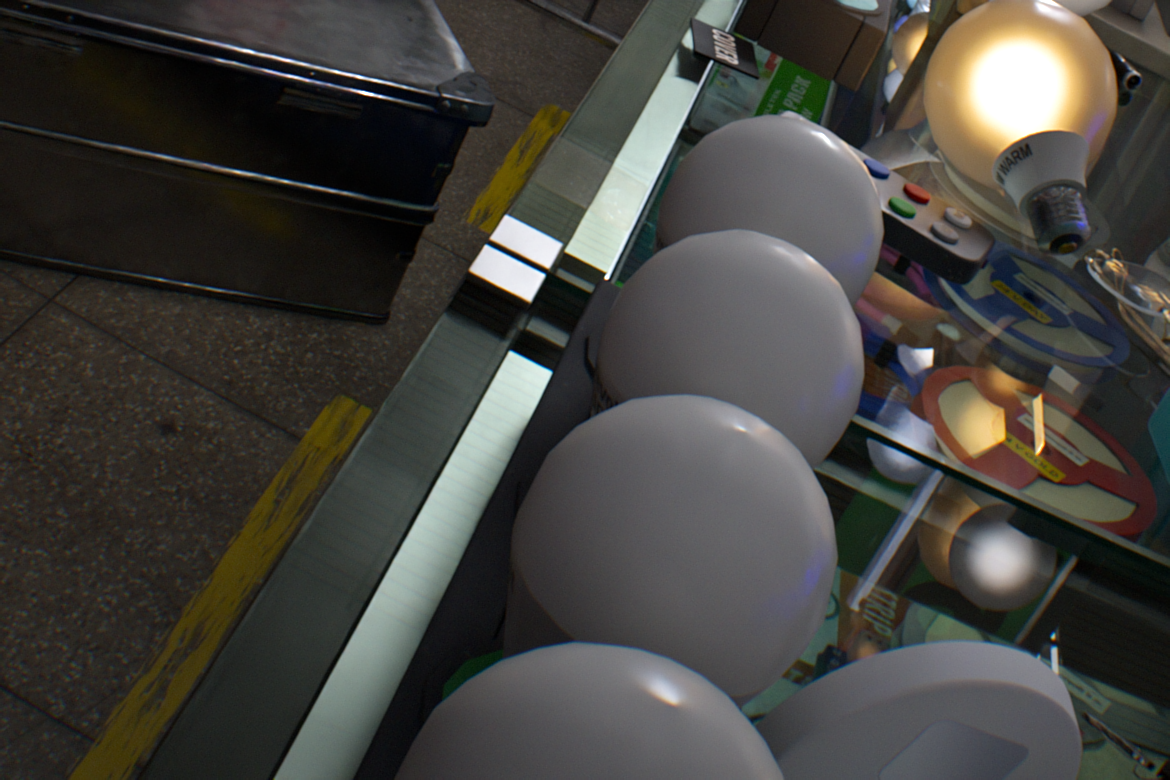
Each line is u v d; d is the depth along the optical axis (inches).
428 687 13.29
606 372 15.40
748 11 36.14
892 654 14.04
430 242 102.44
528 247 23.98
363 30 89.26
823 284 15.53
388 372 88.36
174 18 80.34
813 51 36.19
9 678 57.67
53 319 78.45
